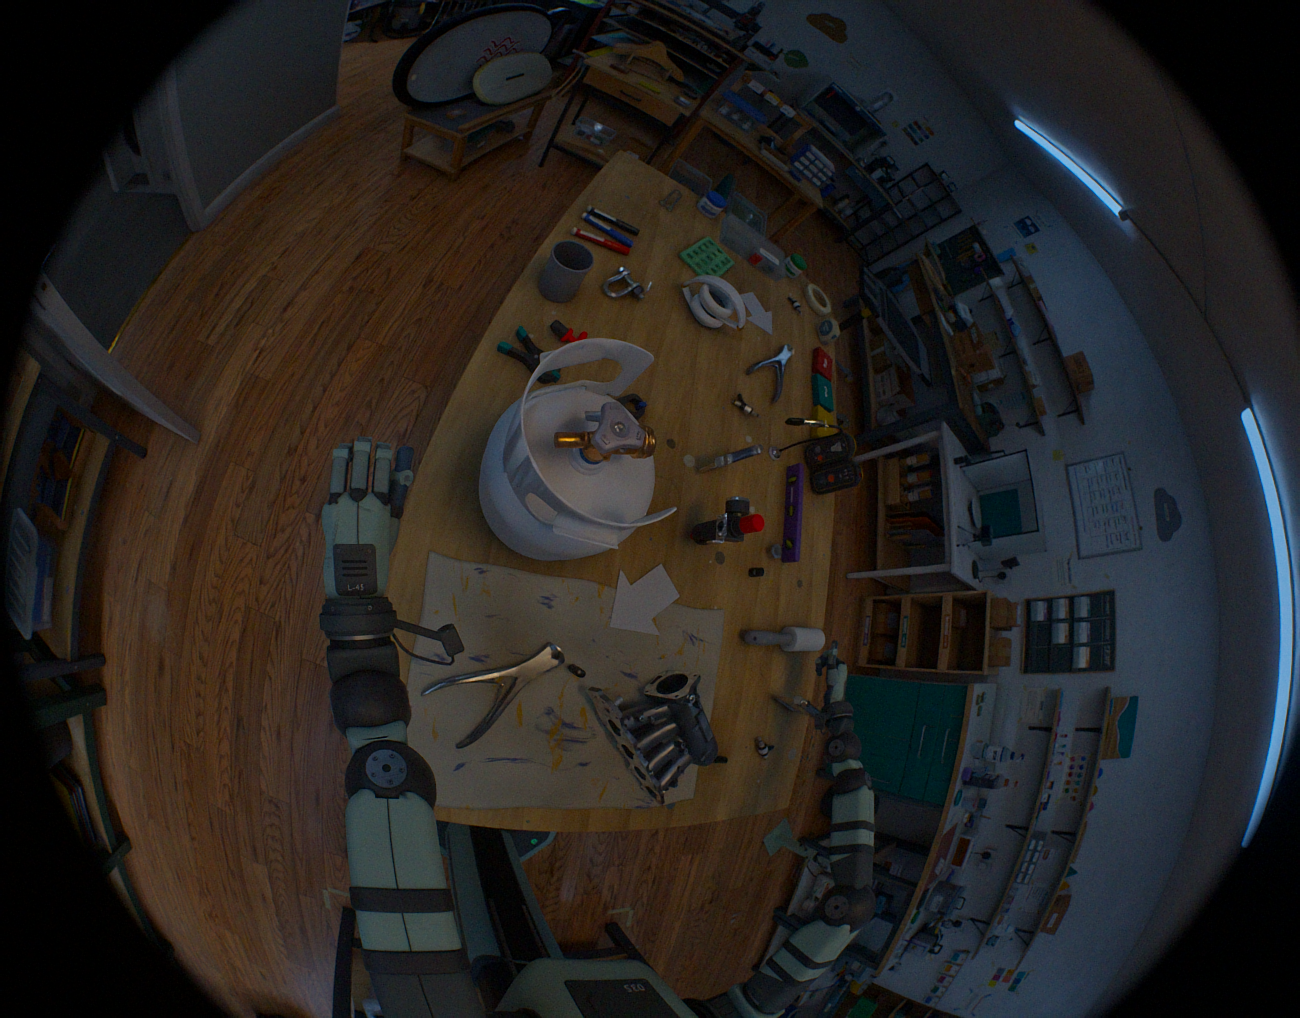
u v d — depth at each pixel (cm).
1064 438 167.1
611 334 69.7
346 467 23.1
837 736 58.3
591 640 58.0
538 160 167.2
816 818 191.1
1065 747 113.6
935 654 211.2
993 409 201.7
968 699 138.4
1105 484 136.4
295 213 92.4
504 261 149.0
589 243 70.9
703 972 128.3
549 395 39.5
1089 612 129.8
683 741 57.2
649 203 83.1
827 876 165.7
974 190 245.8
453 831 76.4
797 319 105.6
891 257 349.8
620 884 124.7
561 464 37.6
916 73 159.8
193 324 67.3
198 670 61.4
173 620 58.3
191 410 69.9
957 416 200.8
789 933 156.9
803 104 214.8
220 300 74.8
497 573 52.5
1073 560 148.4
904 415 290.1
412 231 126.0
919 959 101.0
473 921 44.1
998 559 195.2
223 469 78.7
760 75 220.8
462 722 45.5
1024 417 197.0
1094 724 103.8
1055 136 74.1
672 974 119.8
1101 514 136.4
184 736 49.3
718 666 69.4
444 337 131.2
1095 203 84.0
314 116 80.2
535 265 63.5
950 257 271.5
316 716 85.6
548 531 37.5
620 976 30.3
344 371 108.5
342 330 108.4
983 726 147.5
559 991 23.5
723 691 69.1
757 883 160.3
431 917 11.3
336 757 85.5
